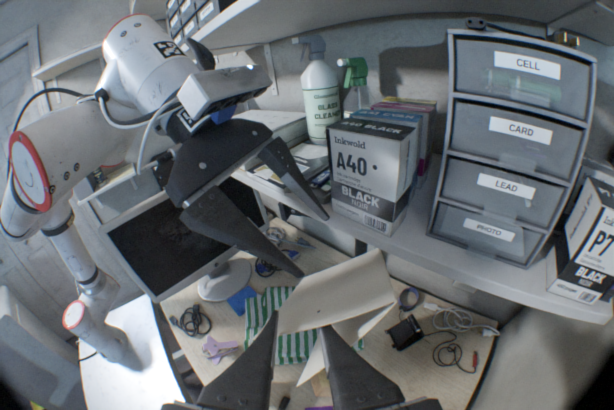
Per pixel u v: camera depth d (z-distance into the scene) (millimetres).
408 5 232
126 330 481
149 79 156
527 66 82
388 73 371
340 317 142
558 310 69
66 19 551
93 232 1002
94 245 1009
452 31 113
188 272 557
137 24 156
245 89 160
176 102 147
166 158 154
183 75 166
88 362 308
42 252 689
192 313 522
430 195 265
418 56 314
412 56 322
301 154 421
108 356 345
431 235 201
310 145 449
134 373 343
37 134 88
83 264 380
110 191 1053
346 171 228
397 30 316
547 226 103
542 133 90
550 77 70
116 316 525
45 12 410
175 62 166
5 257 411
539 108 86
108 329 400
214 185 165
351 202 242
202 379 350
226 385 77
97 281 429
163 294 498
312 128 448
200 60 145
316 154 408
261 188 369
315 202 242
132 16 156
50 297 687
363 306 143
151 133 1192
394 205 196
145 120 149
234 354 424
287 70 552
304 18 310
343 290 197
